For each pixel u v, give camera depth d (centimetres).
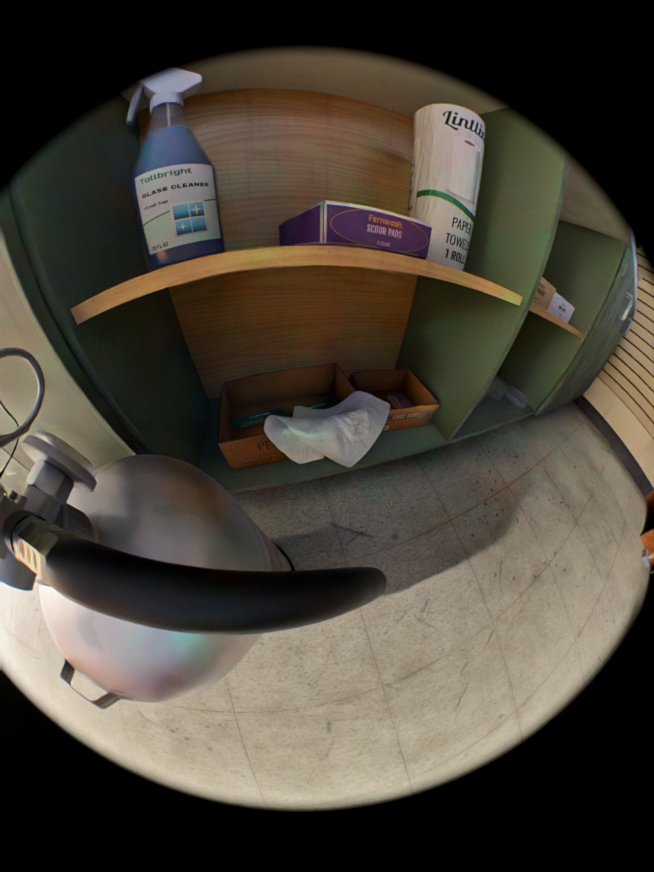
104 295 11.3
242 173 19.3
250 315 42.9
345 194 25.0
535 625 17.1
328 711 16.1
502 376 67.6
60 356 10.9
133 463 10.5
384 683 19.4
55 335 9.9
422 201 16.4
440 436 47.0
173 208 11.5
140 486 8.9
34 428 14.0
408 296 45.1
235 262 13.4
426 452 57.6
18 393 10.2
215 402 57.3
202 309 38.8
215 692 18.0
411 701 15.1
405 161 18.0
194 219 13.6
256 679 21.3
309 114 10.5
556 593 19.8
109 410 18.4
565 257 20.6
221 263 13.2
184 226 13.5
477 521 41.1
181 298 35.5
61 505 5.0
